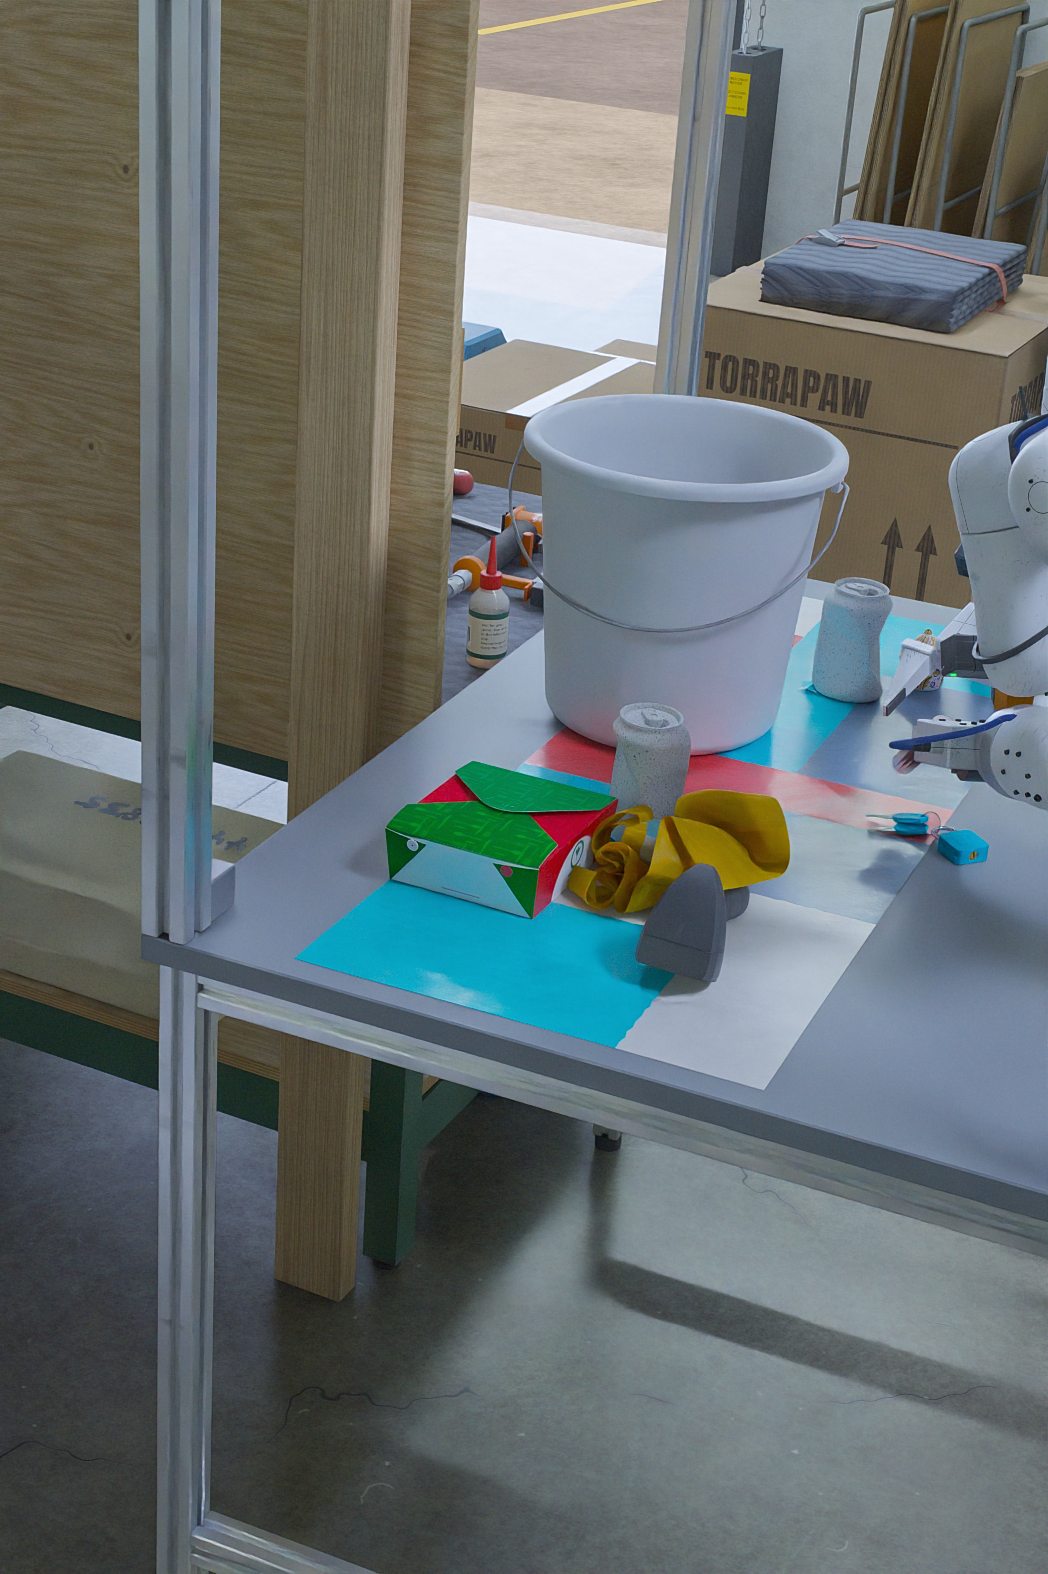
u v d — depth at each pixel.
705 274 2.601
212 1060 1.898
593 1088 1.712
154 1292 2.721
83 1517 2.386
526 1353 2.665
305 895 1.909
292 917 1.874
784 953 1.872
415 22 2.169
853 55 6.919
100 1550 2.346
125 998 2.834
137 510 2.503
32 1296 2.700
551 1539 2.401
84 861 3.079
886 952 1.887
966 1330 2.759
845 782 2.182
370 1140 2.721
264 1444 2.500
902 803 2.148
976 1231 1.636
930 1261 2.877
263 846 1.984
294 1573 2.035
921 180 6.946
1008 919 1.954
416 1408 2.568
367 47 2.156
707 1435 2.560
